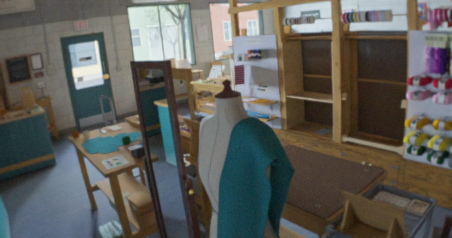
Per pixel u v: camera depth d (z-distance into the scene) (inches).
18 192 148.39
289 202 58.03
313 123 164.93
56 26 238.40
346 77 137.82
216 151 44.60
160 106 63.32
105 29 266.23
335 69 129.13
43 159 177.90
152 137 70.61
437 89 96.80
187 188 62.15
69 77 252.98
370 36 113.80
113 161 91.55
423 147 103.22
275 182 45.74
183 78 92.55
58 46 242.53
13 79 222.68
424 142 104.86
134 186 124.27
